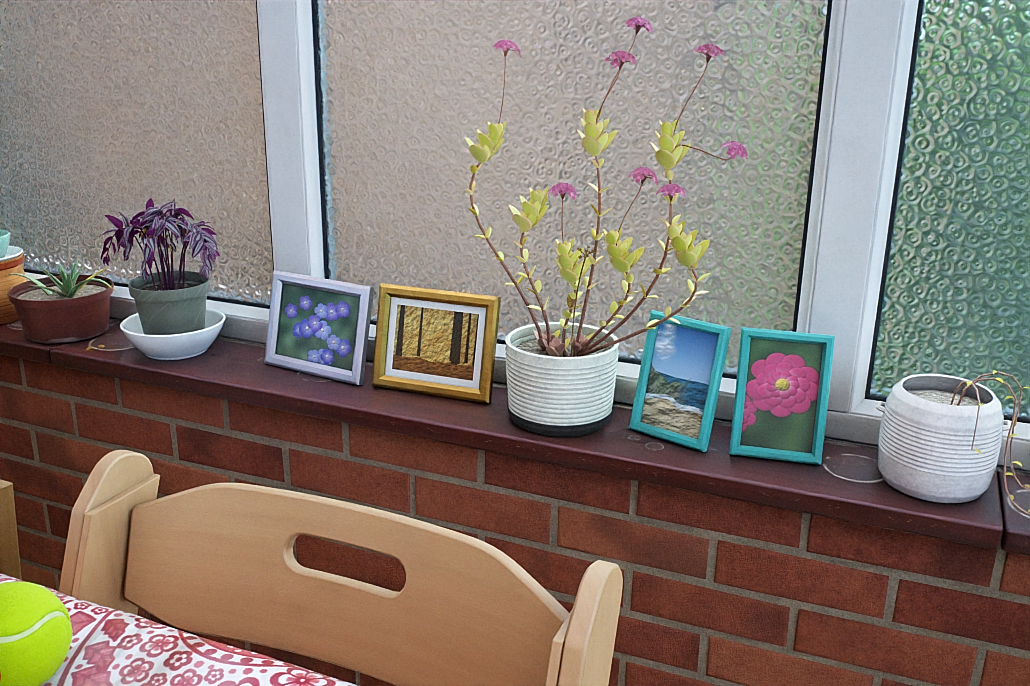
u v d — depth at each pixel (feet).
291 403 4.688
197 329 5.155
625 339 4.183
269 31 4.786
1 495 2.663
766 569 4.088
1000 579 3.718
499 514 4.543
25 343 5.337
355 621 2.480
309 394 4.686
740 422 4.070
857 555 3.909
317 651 2.524
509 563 2.281
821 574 3.998
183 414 5.161
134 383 5.238
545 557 4.516
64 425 5.566
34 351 5.307
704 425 4.096
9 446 5.831
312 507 2.522
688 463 4.023
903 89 3.791
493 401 4.638
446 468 4.587
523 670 2.238
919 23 3.723
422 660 2.393
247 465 5.092
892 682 4.017
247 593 2.584
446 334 4.657
